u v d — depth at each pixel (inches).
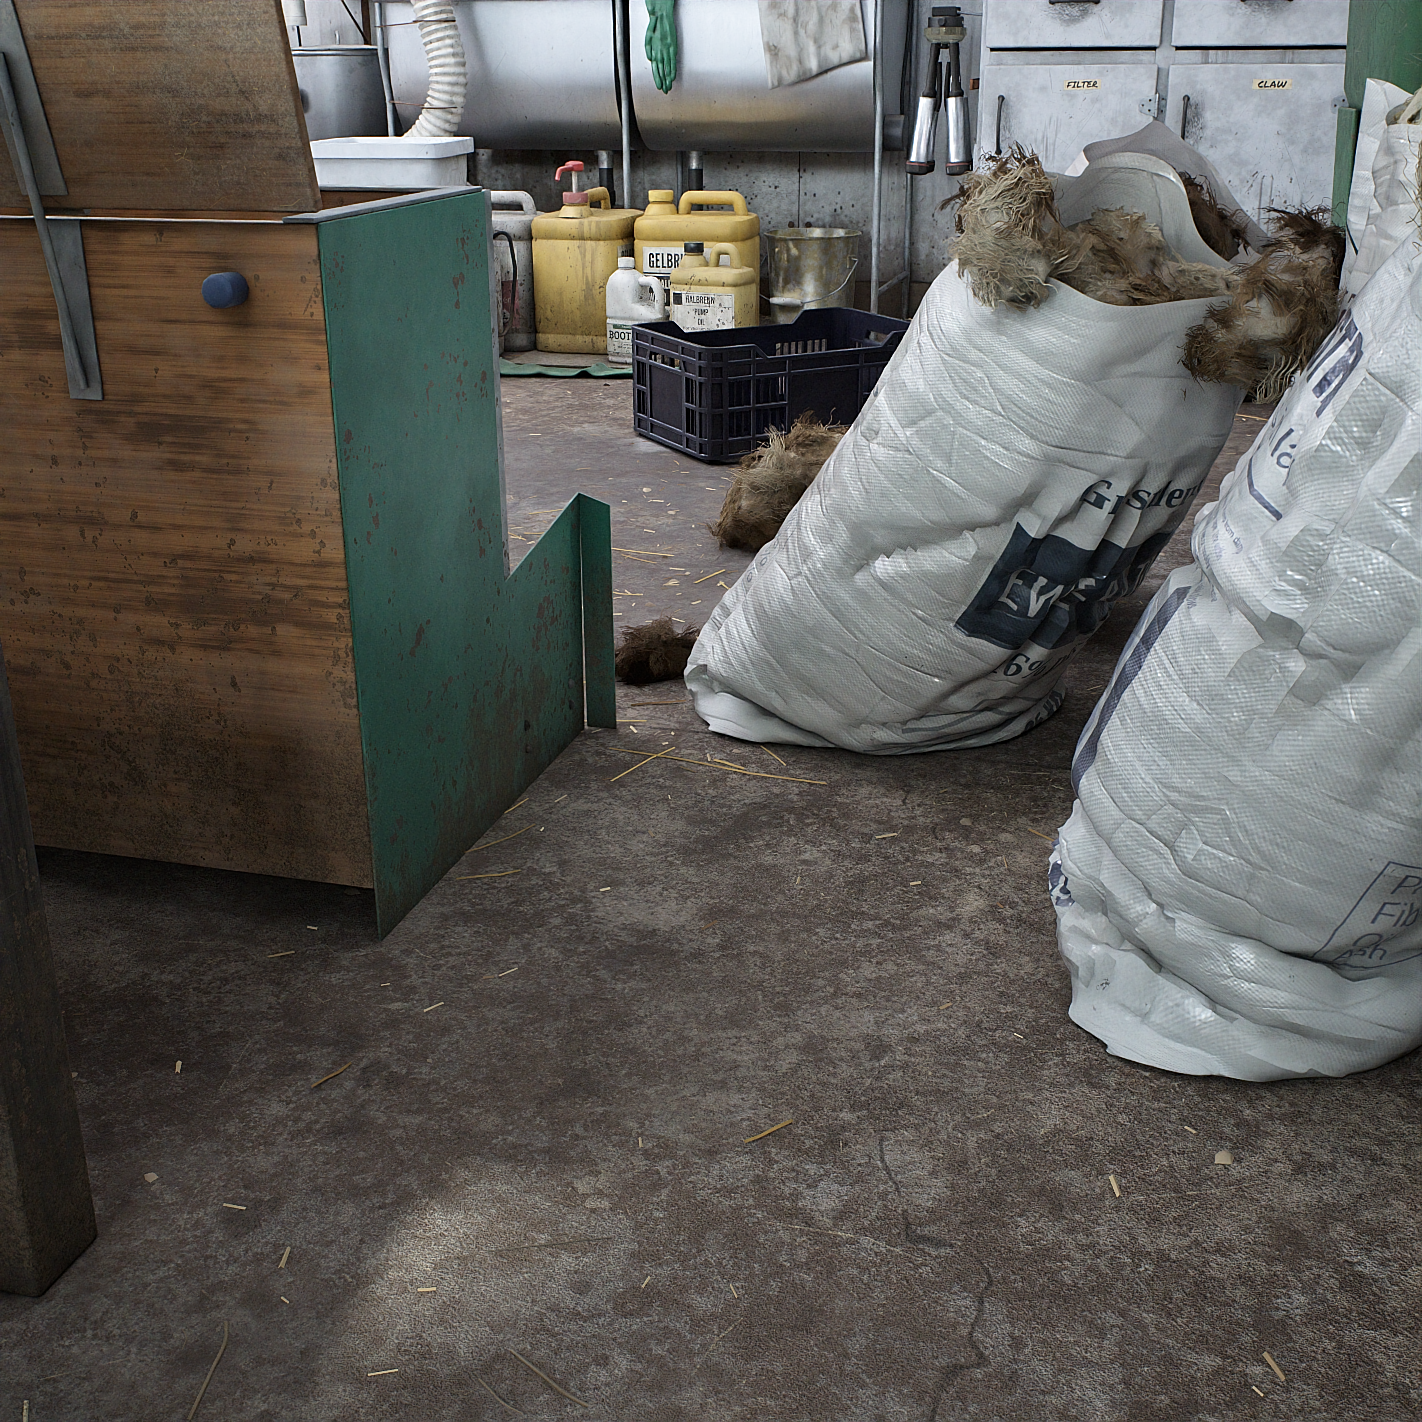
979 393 61.71
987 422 61.70
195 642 56.38
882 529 66.71
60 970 56.87
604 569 74.11
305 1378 39.28
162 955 57.77
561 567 72.02
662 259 165.27
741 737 74.80
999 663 68.44
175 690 57.27
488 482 63.75
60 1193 42.20
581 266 166.58
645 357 130.79
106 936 59.04
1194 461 63.91
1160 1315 41.01
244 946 58.31
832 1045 52.23
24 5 48.15
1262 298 59.88
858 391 128.22
